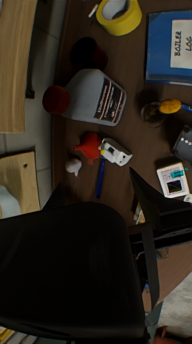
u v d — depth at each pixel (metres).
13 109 0.131
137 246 0.114
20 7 0.055
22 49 0.091
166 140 0.325
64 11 0.178
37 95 0.299
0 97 0.131
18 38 0.079
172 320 2.196
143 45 0.219
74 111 0.206
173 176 0.335
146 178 0.398
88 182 0.501
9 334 0.460
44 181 0.477
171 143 0.322
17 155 0.319
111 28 0.195
